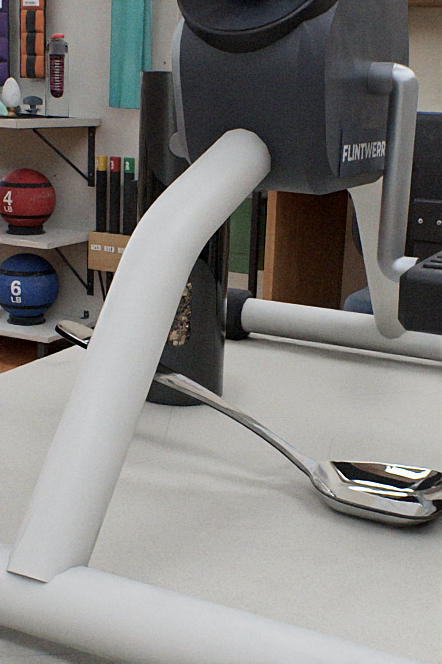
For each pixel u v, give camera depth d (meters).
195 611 0.291
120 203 3.272
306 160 0.404
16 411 0.549
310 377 0.637
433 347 0.657
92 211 3.326
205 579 0.371
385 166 0.447
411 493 0.453
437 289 0.410
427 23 2.750
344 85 0.413
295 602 0.357
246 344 0.712
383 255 0.454
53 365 0.640
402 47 0.481
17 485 0.449
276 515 0.429
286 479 0.469
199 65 0.403
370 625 0.344
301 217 2.603
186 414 0.556
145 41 3.046
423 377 0.648
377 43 0.445
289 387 0.614
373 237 0.600
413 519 0.408
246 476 0.471
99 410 0.327
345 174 0.429
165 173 0.539
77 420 0.326
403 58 0.486
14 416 0.541
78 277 3.308
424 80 2.785
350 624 0.344
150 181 0.545
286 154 0.405
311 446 0.514
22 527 0.319
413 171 2.101
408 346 0.665
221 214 0.374
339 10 0.395
